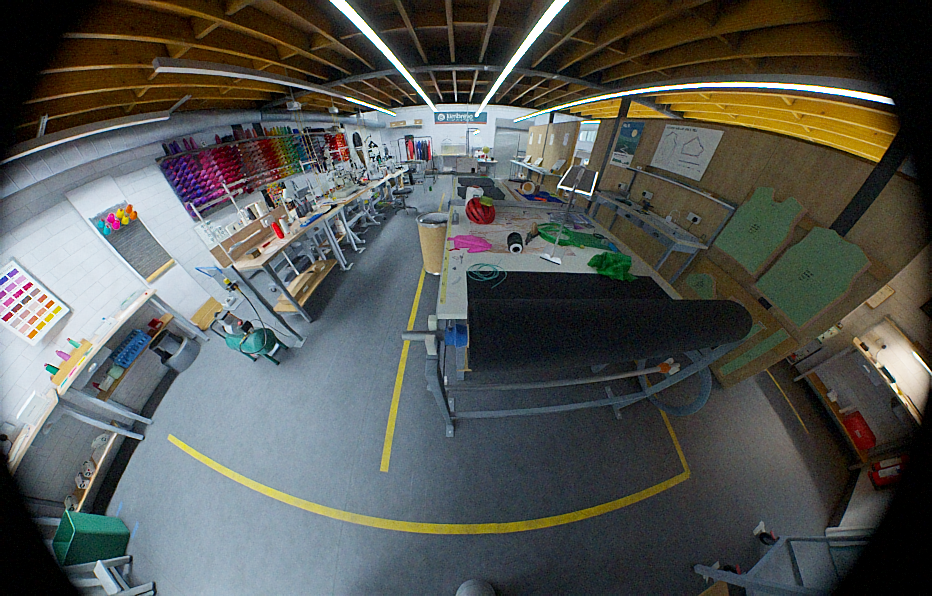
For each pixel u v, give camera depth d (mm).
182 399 943
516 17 869
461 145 7070
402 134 6653
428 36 1256
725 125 735
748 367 824
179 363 1089
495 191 1871
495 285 740
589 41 913
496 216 1309
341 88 2307
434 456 967
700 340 345
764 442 590
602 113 3384
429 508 766
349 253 2662
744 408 843
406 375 1343
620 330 343
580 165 5826
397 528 682
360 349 1493
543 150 4760
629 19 528
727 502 460
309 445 942
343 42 972
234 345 1099
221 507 536
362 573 498
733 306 375
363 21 568
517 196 1779
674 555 390
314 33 838
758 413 764
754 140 558
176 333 1240
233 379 1183
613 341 340
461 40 1358
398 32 1127
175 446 670
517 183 2319
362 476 859
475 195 1307
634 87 1156
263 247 1276
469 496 812
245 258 1177
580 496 758
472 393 1250
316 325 1667
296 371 1312
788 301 523
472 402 1205
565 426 1059
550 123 4125
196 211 748
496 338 342
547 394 1224
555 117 6013
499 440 1028
